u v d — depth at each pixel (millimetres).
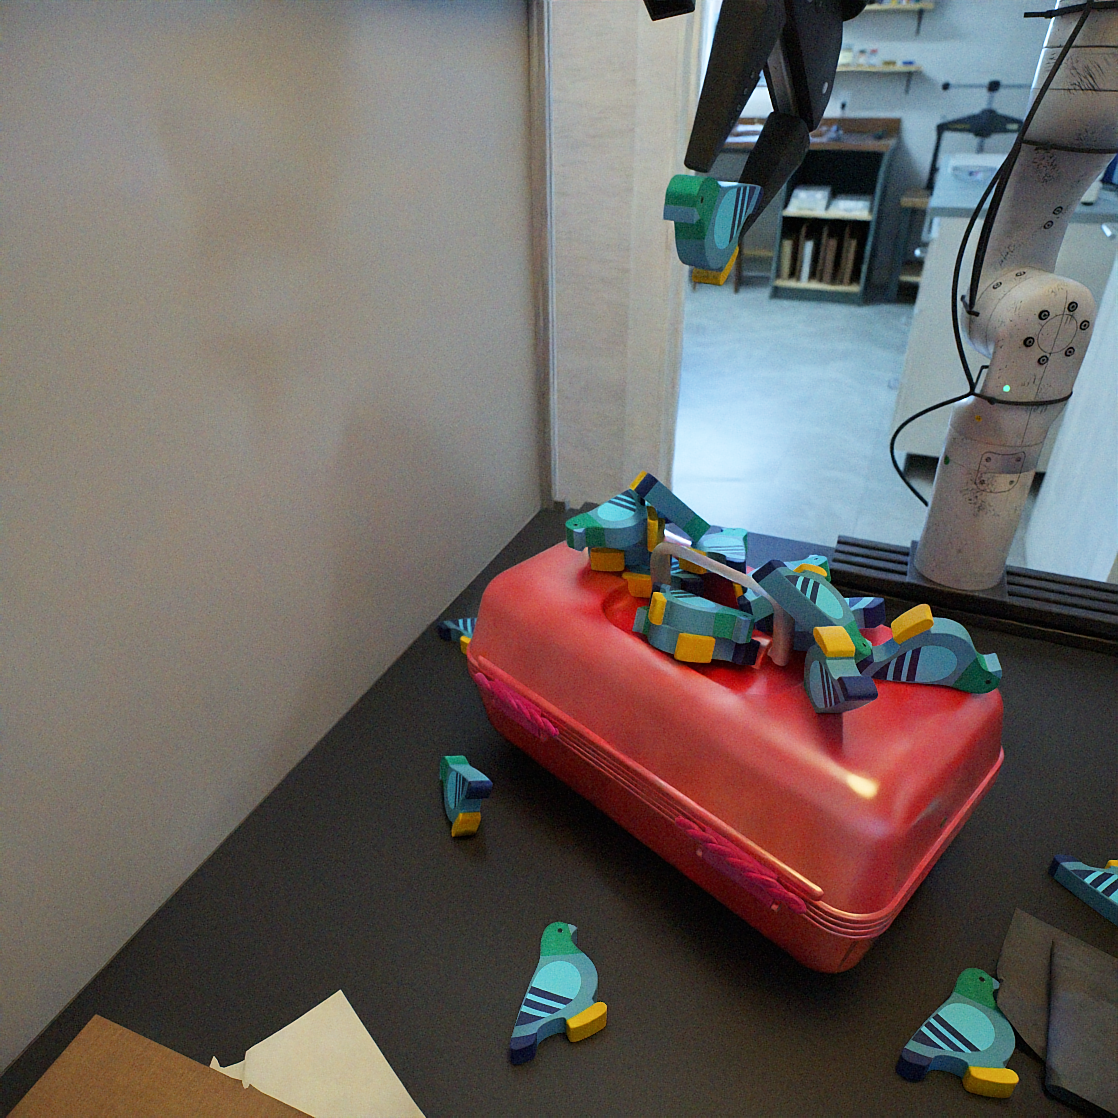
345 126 642
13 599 464
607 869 645
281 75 572
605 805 645
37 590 477
